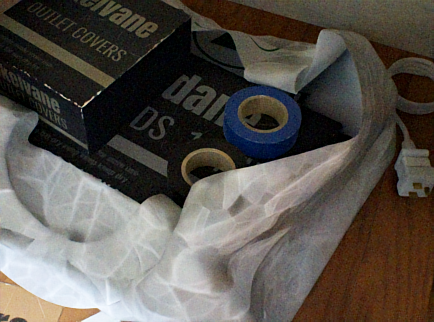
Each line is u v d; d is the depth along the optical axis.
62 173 0.519
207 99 0.548
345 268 0.518
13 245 0.489
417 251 0.531
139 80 0.504
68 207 0.542
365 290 0.507
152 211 0.448
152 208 0.450
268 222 0.399
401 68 0.651
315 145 0.522
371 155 0.591
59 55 0.487
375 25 0.671
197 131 0.525
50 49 0.491
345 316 0.493
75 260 0.480
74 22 0.511
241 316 0.411
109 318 0.474
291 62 0.552
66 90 0.465
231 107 0.518
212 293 0.398
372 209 0.555
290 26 0.697
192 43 0.646
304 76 0.546
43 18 0.512
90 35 0.502
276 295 0.476
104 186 0.486
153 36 0.505
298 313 0.493
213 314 0.472
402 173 0.554
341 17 0.680
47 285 0.498
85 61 0.484
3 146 0.468
